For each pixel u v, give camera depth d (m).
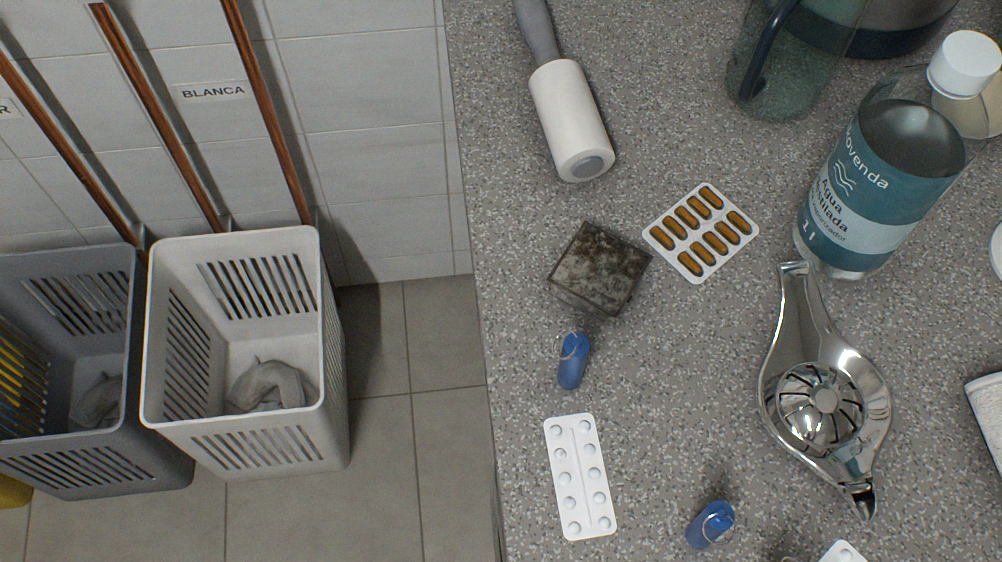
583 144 0.777
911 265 0.789
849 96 0.871
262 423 1.307
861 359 0.733
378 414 1.660
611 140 0.842
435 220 1.593
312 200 1.487
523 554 0.673
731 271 0.783
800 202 0.816
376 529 1.568
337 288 1.773
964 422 0.726
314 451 1.625
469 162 0.828
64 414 1.626
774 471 0.705
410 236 1.633
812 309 0.736
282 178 1.420
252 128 1.299
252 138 1.322
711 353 0.748
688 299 0.770
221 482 1.599
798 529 0.685
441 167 1.447
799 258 0.790
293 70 1.200
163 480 1.523
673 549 0.677
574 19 0.907
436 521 1.576
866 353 0.751
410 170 1.444
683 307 0.766
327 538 1.559
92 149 1.297
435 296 1.770
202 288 1.524
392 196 1.506
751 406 0.728
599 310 0.740
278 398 1.623
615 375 0.738
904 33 0.848
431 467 1.619
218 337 1.671
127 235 1.425
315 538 1.559
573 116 0.790
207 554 1.543
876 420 0.714
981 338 0.759
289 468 1.552
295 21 1.121
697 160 0.834
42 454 1.313
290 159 1.308
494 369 0.738
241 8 1.090
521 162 0.829
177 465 1.509
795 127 0.853
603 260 0.750
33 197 1.384
